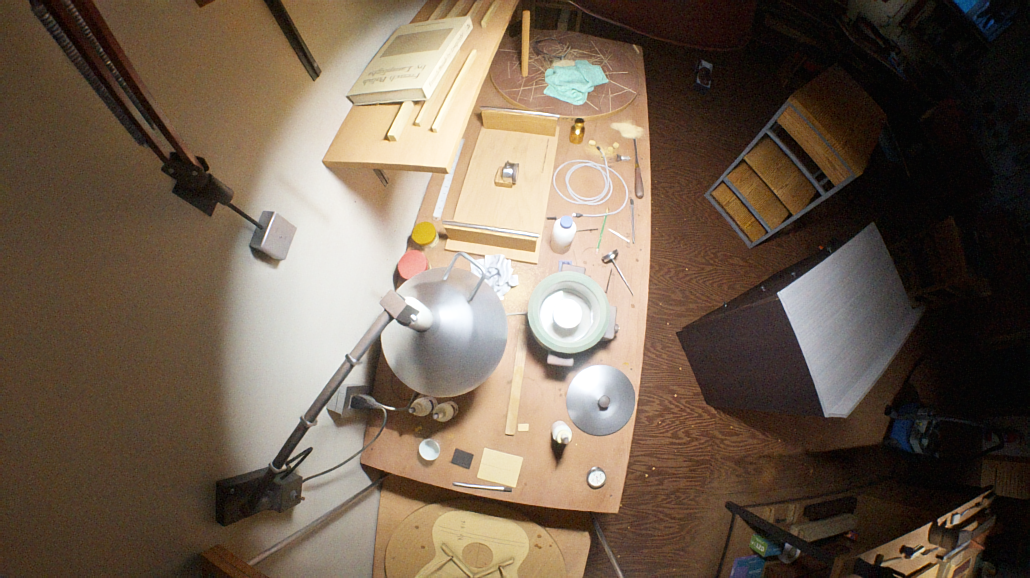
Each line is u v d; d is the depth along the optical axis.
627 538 1.367
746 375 1.163
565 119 0.990
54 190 0.079
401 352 0.496
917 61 1.641
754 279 1.787
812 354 0.802
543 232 0.880
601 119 1.007
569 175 0.928
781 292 0.863
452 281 0.551
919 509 0.714
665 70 2.345
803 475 1.407
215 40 0.191
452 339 0.491
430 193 0.917
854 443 1.434
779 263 1.822
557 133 0.962
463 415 0.742
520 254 0.842
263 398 0.383
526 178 0.910
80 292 0.114
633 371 0.773
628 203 0.909
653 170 2.005
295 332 0.460
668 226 1.883
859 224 1.944
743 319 1.095
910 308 0.840
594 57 1.086
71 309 0.105
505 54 1.082
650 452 1.509
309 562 0.450
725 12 0.134
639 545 1.351
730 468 1.461
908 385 1.518
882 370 0.697
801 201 1.427
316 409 0.327
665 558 1.317
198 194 0.237
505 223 0.868
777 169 1.485
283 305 0.424
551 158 0.932
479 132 0.985
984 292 0.976
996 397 1.326
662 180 1.983
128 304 0.167
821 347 0.808
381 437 0.720
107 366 0.140
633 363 0.779
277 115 0.329
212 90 0.216
